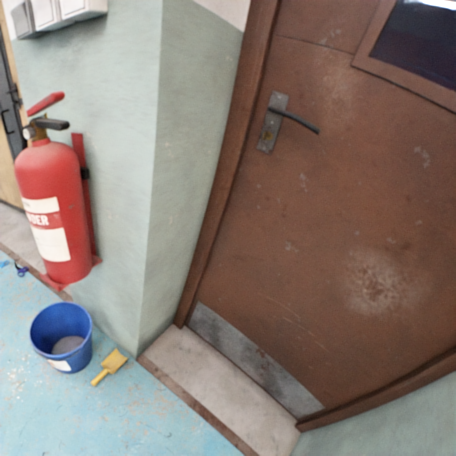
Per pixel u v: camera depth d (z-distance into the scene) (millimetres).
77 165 406
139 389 1107
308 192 379
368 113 127
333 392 721
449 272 174
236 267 738
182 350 1182
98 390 1109
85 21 123
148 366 1148
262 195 483
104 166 428
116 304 901
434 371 291
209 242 714
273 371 937
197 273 861
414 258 242
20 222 1684
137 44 146
